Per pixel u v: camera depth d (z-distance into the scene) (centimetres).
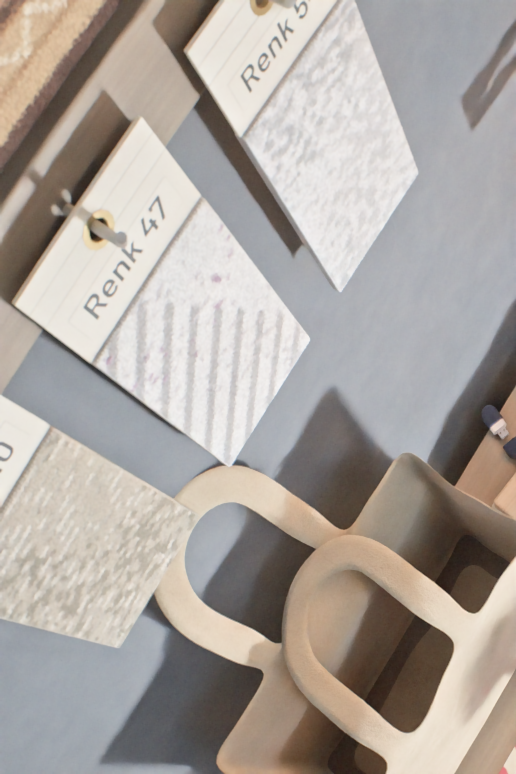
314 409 85.4
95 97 44.7
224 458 67.7
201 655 89.6
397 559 80.9
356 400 91.9
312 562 84.6
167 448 68.6
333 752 112.8
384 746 81.2
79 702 74.5
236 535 84.2
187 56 46.2
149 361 55.0
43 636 66.2
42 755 73.3
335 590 90.1
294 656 84.0
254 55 50.0
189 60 48.9
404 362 97.2
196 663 89.5
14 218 44.2
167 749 92.9
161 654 82.7
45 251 44.7
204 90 53.7
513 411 117.5
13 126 41.3
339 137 60.2
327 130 58.7
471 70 79.0
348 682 106.9
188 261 53.6
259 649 82.5
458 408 117.7
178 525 66.7
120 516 60.0
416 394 104.0
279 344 66.6
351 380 88.9
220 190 59.5
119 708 80.7
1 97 39.9
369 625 102.6
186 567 79.3
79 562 58.5
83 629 62.4
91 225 46.1
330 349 82.5
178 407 59.8
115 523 59.9
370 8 63.0
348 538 83.0
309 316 76.7
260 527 87.5
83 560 58.8
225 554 84.2
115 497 58.6
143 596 67.1
